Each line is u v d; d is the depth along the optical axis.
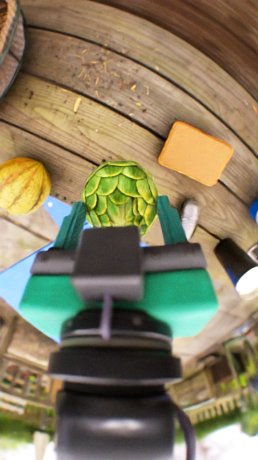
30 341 2.014
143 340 0.067
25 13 0.145
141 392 0.054
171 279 0.092
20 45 0.138
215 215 0.343
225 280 0.430
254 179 0.305
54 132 0.272
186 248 0.108
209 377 2.286
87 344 0.066
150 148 0.287
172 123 0.266
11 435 3.855
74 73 0.225
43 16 0.157
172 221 0.147
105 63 0.218
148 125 0.269
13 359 1.306
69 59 0.211
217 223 0.352
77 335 0.072
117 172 0.191
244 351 2.445
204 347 2.123
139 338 0.068
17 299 0.511
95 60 0.214
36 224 1.212
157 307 0.081
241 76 0.237
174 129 0.240
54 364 0.062
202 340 2.006
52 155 0.290
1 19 0.090
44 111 0.253
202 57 0.203
